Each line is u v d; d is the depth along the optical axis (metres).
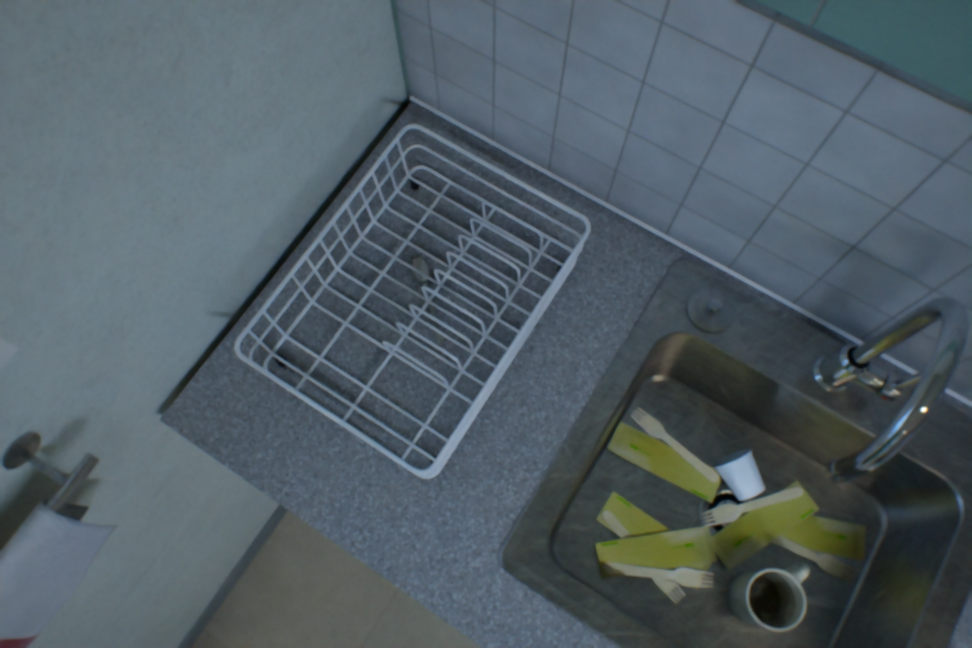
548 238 1.124
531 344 1.093
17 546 0.816
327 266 1.141
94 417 0.962
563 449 1.037
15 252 0.707
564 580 0.983
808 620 1.119
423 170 1.193
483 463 1.037
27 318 0.766
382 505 1.021
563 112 1.025
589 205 1.167
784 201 0.918
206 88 0.819
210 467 1.363
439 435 1.027
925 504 1.074
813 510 1.165
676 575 1.135
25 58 0.609
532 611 0.973
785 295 1.092
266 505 1.759
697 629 1.118
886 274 0.923
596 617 0.967
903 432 0.711
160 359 1.026
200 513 1.436
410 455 1.043
